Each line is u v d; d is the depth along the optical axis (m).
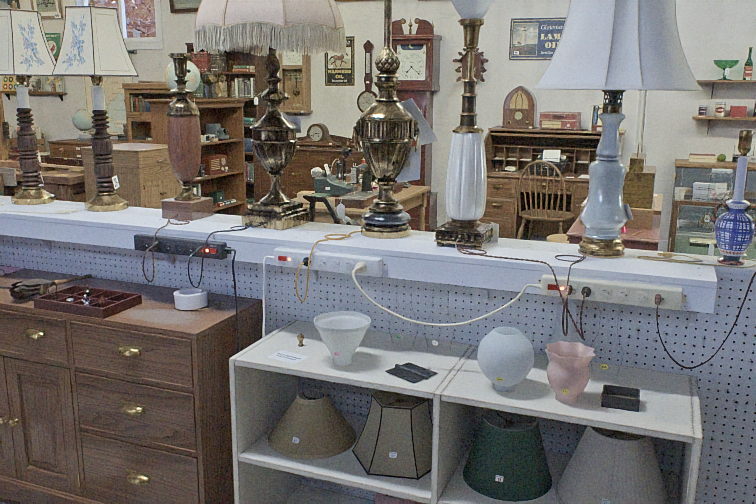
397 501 2.221
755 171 6.168
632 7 1.862
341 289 2.470
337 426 2.313
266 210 2.478
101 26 2.621
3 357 2.574
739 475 2.106
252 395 2.307
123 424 2.421
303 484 2.689
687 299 1.885
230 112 7.033
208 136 6.591
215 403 2.366
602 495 1.911
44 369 2.508
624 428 1.784
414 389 1.980
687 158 6.765
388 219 2.313
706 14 6.467
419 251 2.154
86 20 2.597
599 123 6.664
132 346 2.334
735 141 6.588
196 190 6.593
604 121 2.046
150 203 5.554
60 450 2.568
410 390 1.984
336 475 2.147
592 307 2.165
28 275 2.884
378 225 2.328
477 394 1.951
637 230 4.200
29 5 9.262
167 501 2.418
